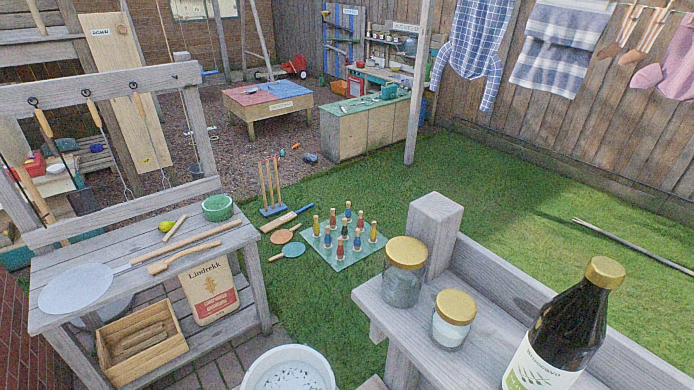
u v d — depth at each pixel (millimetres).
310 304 2227
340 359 1904
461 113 4434
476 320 573
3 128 1452
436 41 4372
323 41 6353
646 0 2661
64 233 1468
